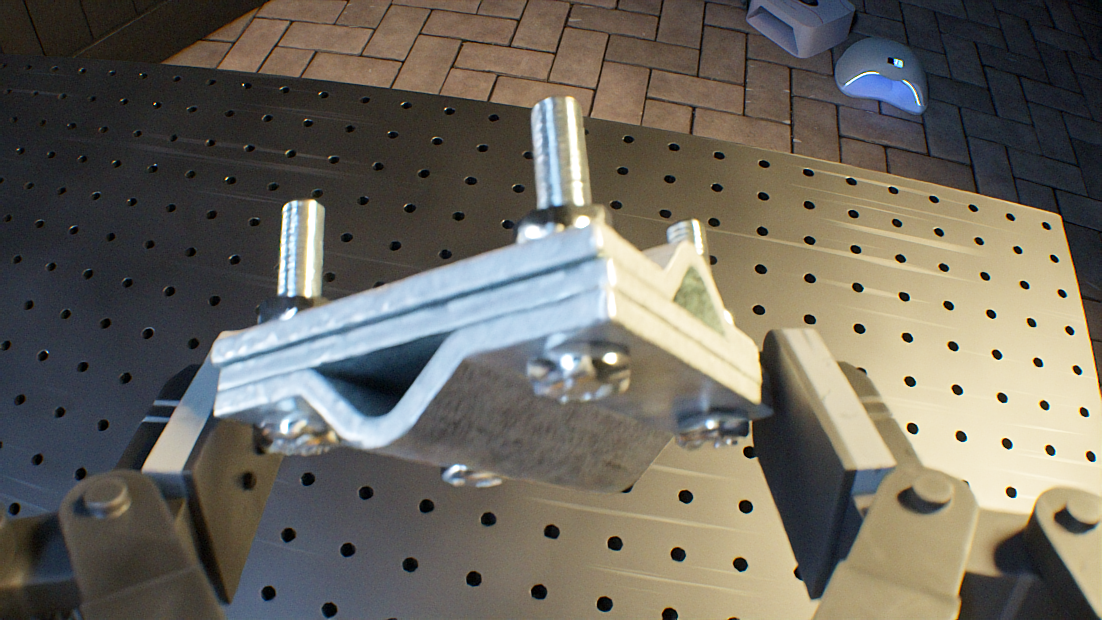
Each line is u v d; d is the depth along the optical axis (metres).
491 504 0.333
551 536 0.339
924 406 0.366
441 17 1.918
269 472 0.124
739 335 0.115
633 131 0.465
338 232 0.414
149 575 0.076
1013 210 0.445
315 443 0.102
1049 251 0.427
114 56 1.664
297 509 0.328
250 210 0.422
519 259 0.084
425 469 0.341
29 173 0.436
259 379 0.100
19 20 1.421
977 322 0.395
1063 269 0.420
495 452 0.099
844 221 0.432
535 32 1.894
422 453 0.092
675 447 0.351
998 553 0.085
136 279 0.393
